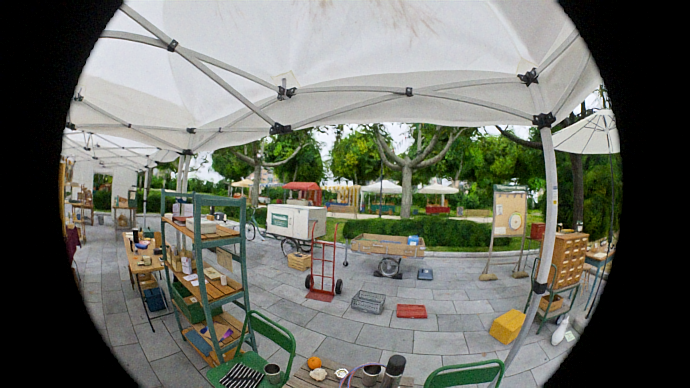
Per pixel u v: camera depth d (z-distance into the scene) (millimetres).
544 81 423
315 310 2024
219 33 672
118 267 1270
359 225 5981
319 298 2343
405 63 769
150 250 1195
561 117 372
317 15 618
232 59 859
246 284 955
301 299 2271
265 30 696
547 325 733
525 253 3209
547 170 486
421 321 1716
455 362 933
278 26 669
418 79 793
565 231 968
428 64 739
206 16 552
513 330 883
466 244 4693
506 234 2562
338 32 687
